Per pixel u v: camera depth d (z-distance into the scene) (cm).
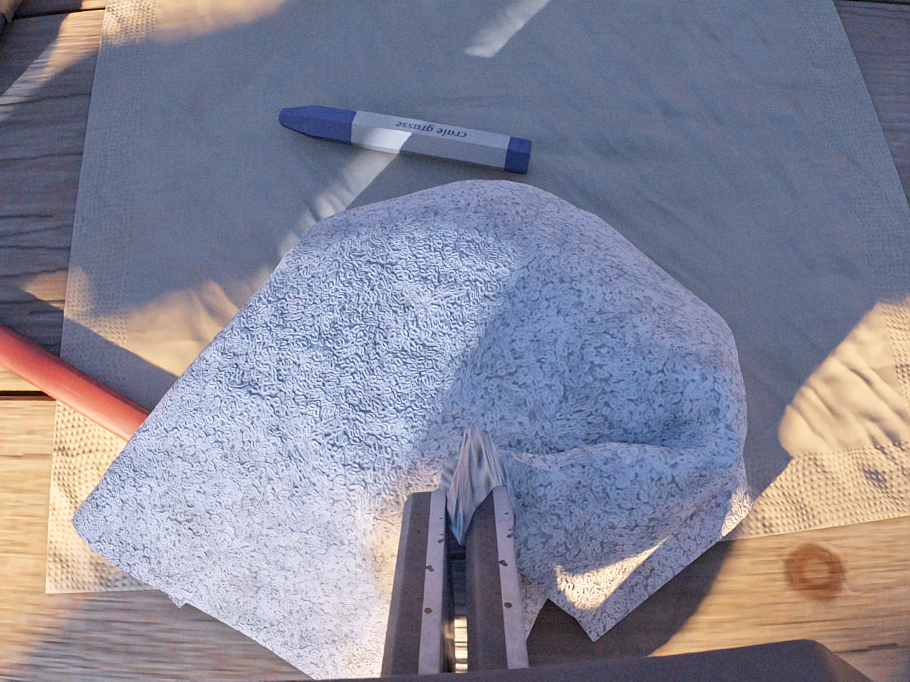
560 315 17.1
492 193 19.3
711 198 24.8
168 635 20.6
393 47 27.1
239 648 20.5
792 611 20.5
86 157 25.9
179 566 18.8
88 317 23.8
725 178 25.1
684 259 24.1
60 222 25.1
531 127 25.8
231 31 27.6
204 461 17.7
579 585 15.7
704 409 15.6
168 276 24.2
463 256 17.8
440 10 27.7
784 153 25.4
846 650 20.1
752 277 23.8
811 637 20.2
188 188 25.3
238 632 20.6
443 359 17.1
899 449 21.9
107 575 21.1
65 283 24.3
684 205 24.7
